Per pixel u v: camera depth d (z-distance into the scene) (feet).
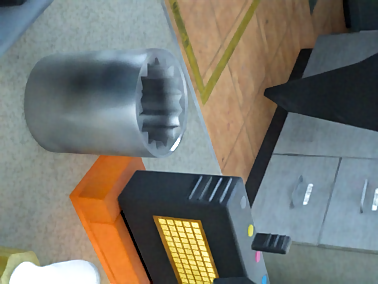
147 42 0.877
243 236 0.695
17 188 0.641
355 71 0.302
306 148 8.287
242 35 8.175
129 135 0.595
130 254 0.752
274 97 0.405
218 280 0.459
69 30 0.713
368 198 7.262
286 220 7.371
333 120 0.316
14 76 0.632
